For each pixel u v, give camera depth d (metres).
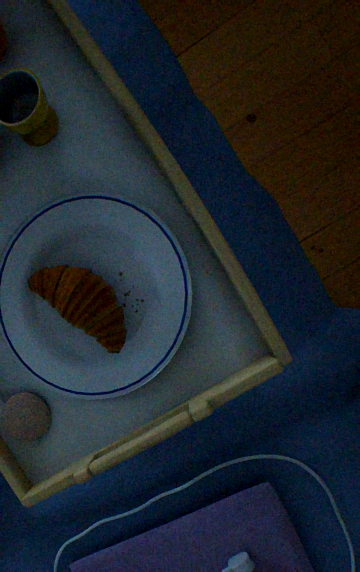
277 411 0.597
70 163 0.378
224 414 0.617
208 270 0.371
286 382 0.585
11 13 0.351
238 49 0.909
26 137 0.375
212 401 0.364
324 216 0.973
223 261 0.345
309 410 0.602
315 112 0.908
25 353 0.425
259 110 0.939
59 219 0.381
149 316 0.389
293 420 0.612
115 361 0.406
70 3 0.526
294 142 0.941
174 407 0.412
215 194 0.561
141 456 0.659
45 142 0.375
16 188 0.398
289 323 0.593
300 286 0.604
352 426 0.599
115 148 0.363
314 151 0.935
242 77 0.926
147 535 0.696
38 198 0.395
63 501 0.721
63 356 0.421
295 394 0.585
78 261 0.397
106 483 0.687
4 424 0.455
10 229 0.411
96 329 0.373
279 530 0.628
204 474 0.645
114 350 0.384
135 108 0.329
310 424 0.606
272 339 0.350
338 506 0.623
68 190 0.385
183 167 0.556
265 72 0.910
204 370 0.396
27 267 0.403
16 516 0.771
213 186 0.558
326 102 0.895
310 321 0.603
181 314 0.373
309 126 0.921
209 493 0.674
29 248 0.396
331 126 0.908
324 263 1.005
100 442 0.445
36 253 0.397
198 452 0.643
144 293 0.388
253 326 0.373
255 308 0.348
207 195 0.563
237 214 0.565
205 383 0.399
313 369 0.578
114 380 0.407
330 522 0.633
